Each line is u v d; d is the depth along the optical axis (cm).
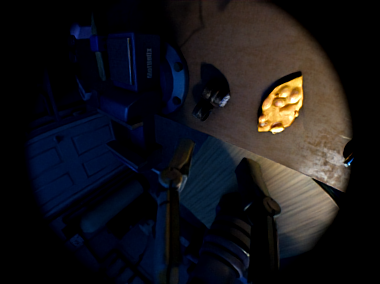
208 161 54.0
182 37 23.0
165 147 184.7
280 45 16.2
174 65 23.9
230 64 20.8
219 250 37.2
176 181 6.9
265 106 19.7
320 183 35.6
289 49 15.8
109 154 208.8
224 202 51.8
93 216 187.8
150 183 254.6
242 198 9.1
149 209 270.9
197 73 24.4
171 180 6.9
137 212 248.0
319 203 35.9
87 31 33.6
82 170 180.3
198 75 24.5
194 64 24.0
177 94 26.7
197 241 182.2
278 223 47.1
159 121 170.0
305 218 40.2
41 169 135.3
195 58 23.4
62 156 152.8
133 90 22.5
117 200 215.4
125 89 24.2
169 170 7.4
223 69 21.7
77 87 130.6
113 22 30.1
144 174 253.2
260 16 15.8
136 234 252.0
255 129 22.8
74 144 161.3
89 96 132.6
